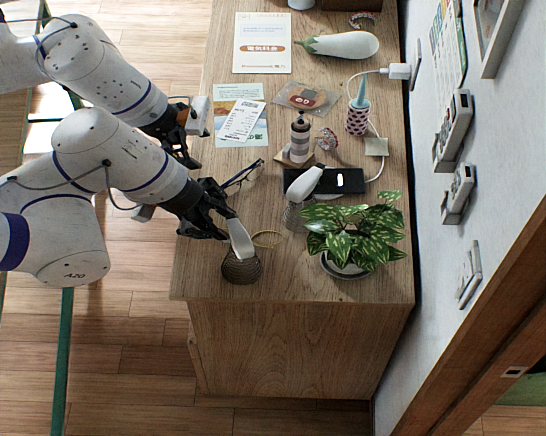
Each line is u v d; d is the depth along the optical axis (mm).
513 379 1281
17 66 1352
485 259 1038
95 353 2332
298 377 1972
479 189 1090
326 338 1695
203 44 3129
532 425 2207
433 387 1339
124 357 2325
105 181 1208
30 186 1201
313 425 2205
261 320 1606
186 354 2331
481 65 1035
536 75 857
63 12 3239
